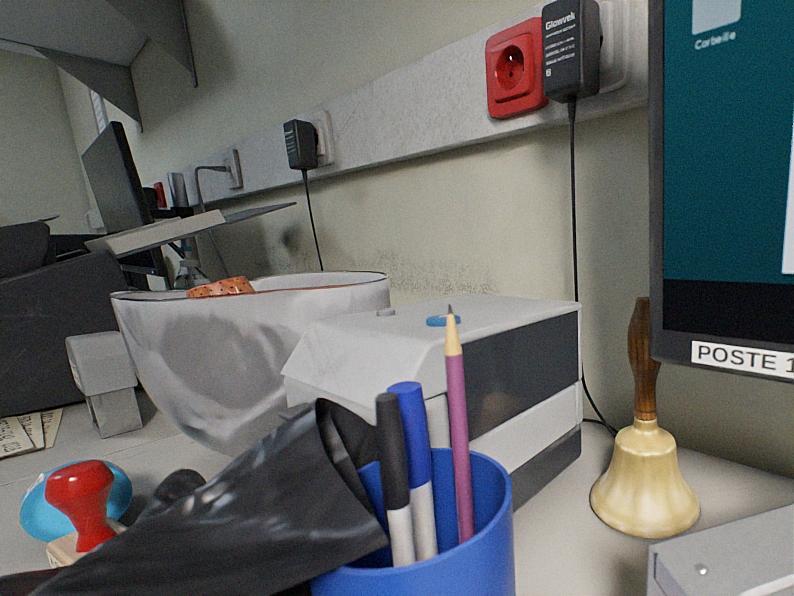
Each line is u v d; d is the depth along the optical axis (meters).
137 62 1.348
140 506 0.322
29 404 0.495
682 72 0.175
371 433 0.198
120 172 0.884
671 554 0.153
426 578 0.132
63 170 2.443
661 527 0.274
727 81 0.166
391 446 0.144
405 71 0.529
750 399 0.361
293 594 0.162
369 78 0.611
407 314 0.302
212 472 0.368
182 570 0.124
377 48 0.588
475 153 0.508
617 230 0.410
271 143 0.802
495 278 0.525
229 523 0.146
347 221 0.721
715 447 0.388
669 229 0.195
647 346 0.275
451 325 0.158
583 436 0.421
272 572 0.122
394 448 0.144
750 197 0.171
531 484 0.307
